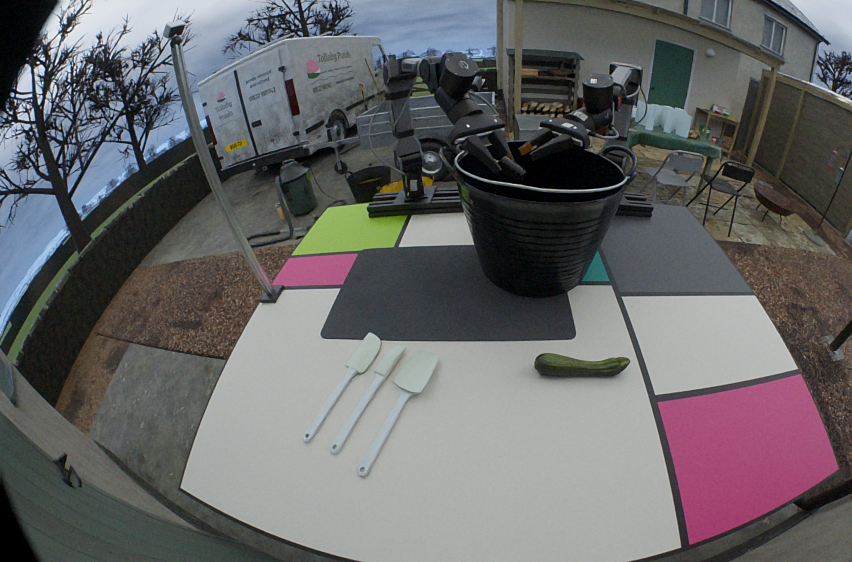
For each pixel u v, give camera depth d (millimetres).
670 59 3859
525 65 4187
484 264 676
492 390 519
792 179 4026
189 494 298
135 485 568
